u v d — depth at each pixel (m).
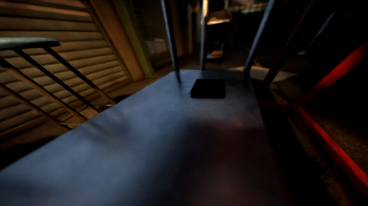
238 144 0.220
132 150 0.223
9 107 0.774
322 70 1.618
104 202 0.153
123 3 1.125
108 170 0.191
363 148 0.559
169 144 0.230
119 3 1.132
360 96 0.968
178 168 0.186
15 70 0.317
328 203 0.393
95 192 0.164
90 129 0.286
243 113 0.304
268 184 0.159
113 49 1.309
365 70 1.509
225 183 0.163
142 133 0.262
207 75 0.615
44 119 0.925
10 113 0.777
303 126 0.708
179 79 0.586
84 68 1.116
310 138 0.628
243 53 3.442
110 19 1.181
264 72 1.683
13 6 0.695
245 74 0.590
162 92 0.456
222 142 0.226
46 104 0.938
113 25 1.223
